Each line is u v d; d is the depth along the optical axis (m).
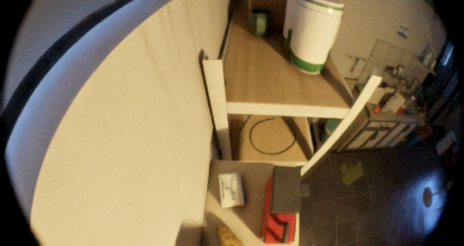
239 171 0.471
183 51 0.238
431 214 0.880
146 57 0.143
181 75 0.240
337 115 0.394
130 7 0.195
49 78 0.093
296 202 0.281
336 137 0.479
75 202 0.059
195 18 0.272
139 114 0.141
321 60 0.404
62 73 0.091
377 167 1.707
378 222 1.237
